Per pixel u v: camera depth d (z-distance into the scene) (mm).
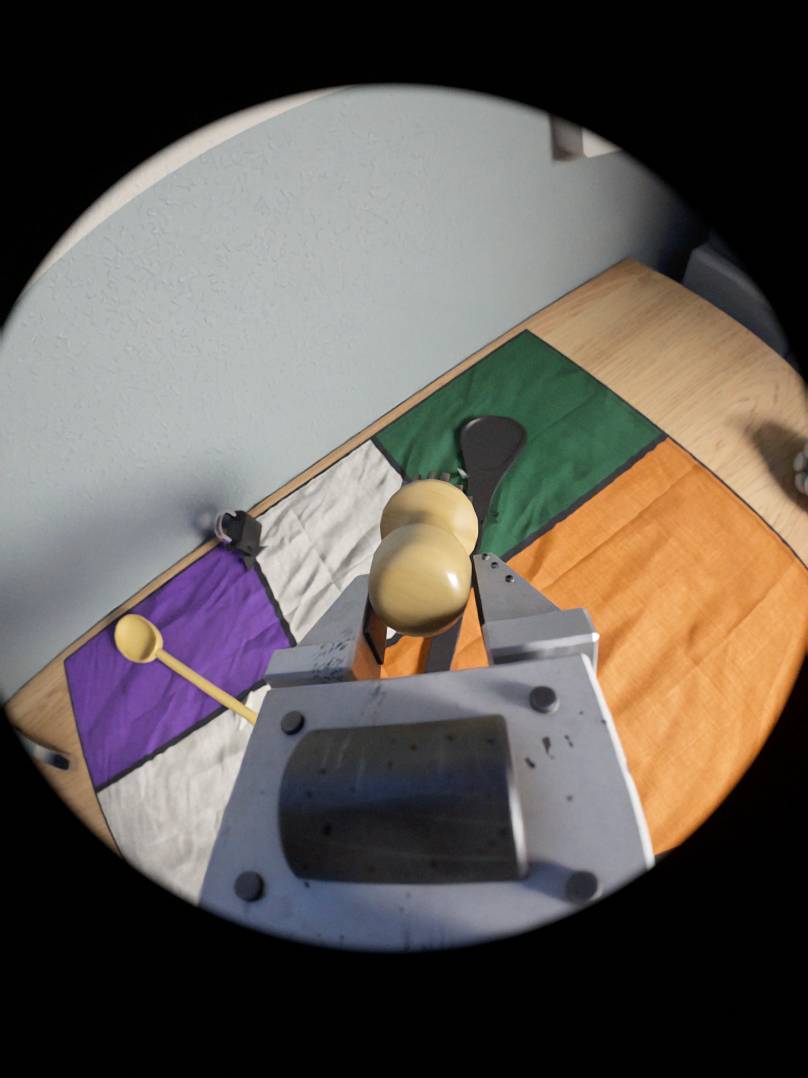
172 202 213
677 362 412
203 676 398
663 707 288
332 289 327
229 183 224
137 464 345
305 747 72
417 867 55
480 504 393
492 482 400
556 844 56
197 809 342
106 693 419
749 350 394
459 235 349
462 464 425
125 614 458
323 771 66
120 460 332
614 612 328
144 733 387
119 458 330
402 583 116
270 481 465
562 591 347
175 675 407
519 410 436
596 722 71
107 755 386
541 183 344
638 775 273
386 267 337
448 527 173
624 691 301
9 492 284
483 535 386
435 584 114
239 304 293
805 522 307
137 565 440
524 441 410
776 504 323
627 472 375
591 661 96
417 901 54
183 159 195
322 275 312
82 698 424
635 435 389
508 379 457
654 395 402
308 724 90
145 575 460
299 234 276
